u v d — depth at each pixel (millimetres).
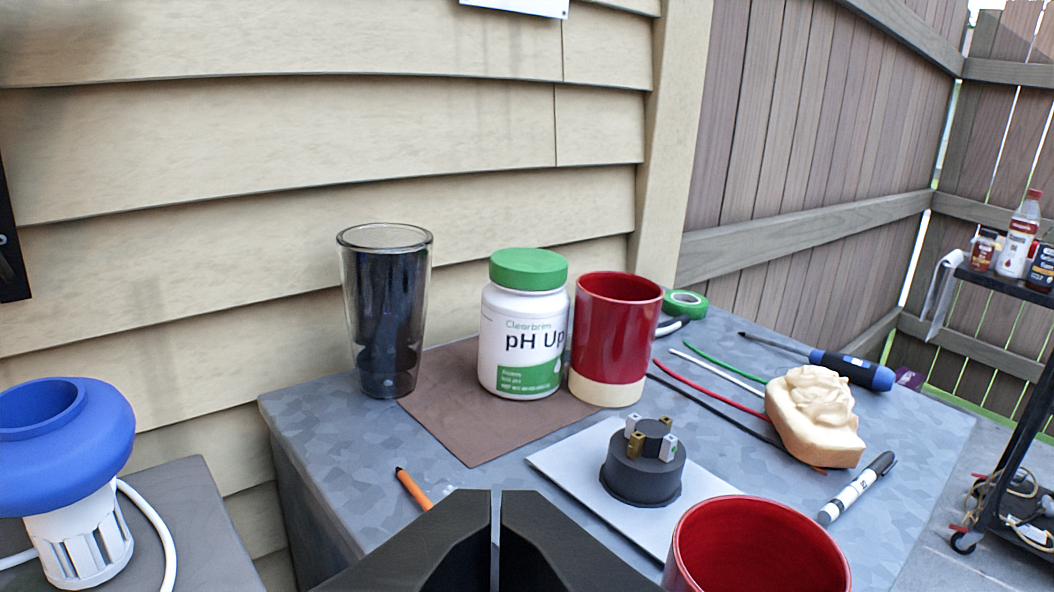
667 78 751
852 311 1989
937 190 2263
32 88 343
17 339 377
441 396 540
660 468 401
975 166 2112
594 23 664
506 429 498
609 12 677
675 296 795
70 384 328
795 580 258
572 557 105
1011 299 2097
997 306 2147
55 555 314
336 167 516
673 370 623
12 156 343
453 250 638
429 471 441
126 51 367
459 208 633
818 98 1229
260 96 457
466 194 636
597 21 667
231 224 479
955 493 1762
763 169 1150
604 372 526
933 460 477
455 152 596
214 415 527
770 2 973
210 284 476
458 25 549
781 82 1089
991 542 1532
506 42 590
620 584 94
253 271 500
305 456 442
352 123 517
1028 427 1298
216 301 482
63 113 360
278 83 465
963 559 1469
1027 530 1395
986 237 1330
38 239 377
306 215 523
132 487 433
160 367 473
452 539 112
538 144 667
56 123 358
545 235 723
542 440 490
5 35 314
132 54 370
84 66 350
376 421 497
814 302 1640
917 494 431
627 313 499
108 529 337
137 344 456
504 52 591
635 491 406
